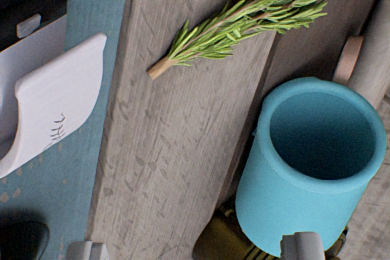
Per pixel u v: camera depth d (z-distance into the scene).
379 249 0.939
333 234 0.729
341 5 0.683
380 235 0.928
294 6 0.590
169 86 0.567
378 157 0.669
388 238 0.921
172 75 0.560
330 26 0.696
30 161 0.504
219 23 0.526
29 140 0.394
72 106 0.399
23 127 0.381
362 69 0.760
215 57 0.563
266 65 0.669
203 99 0.618
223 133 0.687
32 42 0.390
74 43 0.456
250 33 0.579
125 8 0.481
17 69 0.396
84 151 0.543
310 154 0.772
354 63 0.702
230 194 0.796
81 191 0.577
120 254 0.703
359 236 0.952
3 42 0.376
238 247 0.792
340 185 0.655
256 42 0.617
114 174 0.597
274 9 0.574
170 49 0.530
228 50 0.564
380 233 0.926
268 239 0.733
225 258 0.799
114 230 0.661
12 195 0.516
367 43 0.744
